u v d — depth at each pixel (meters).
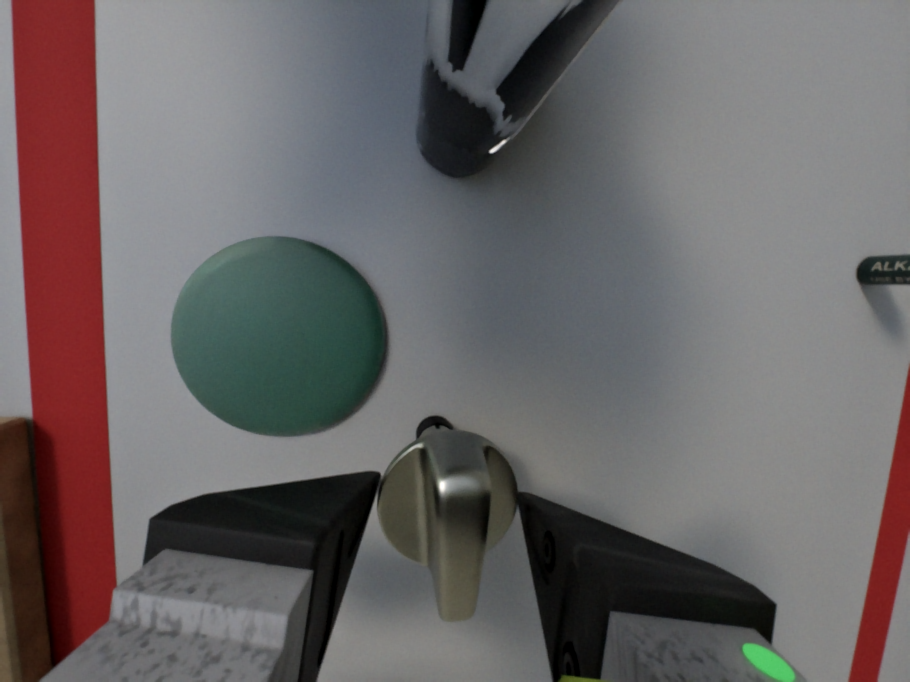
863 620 0.197
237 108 0.120
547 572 0.077
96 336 0.121
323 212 0.128
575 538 0.067
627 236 0.148
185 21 0.115
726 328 0.161
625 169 0.145
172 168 0.119
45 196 0.114
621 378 0.155
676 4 0.141
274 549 0.050
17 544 0.116
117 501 0.128
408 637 0.153
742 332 0.162
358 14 0.123
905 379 0.182
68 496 0.125
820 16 0.151
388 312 0.136
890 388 0.181
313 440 0.137
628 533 0.076
